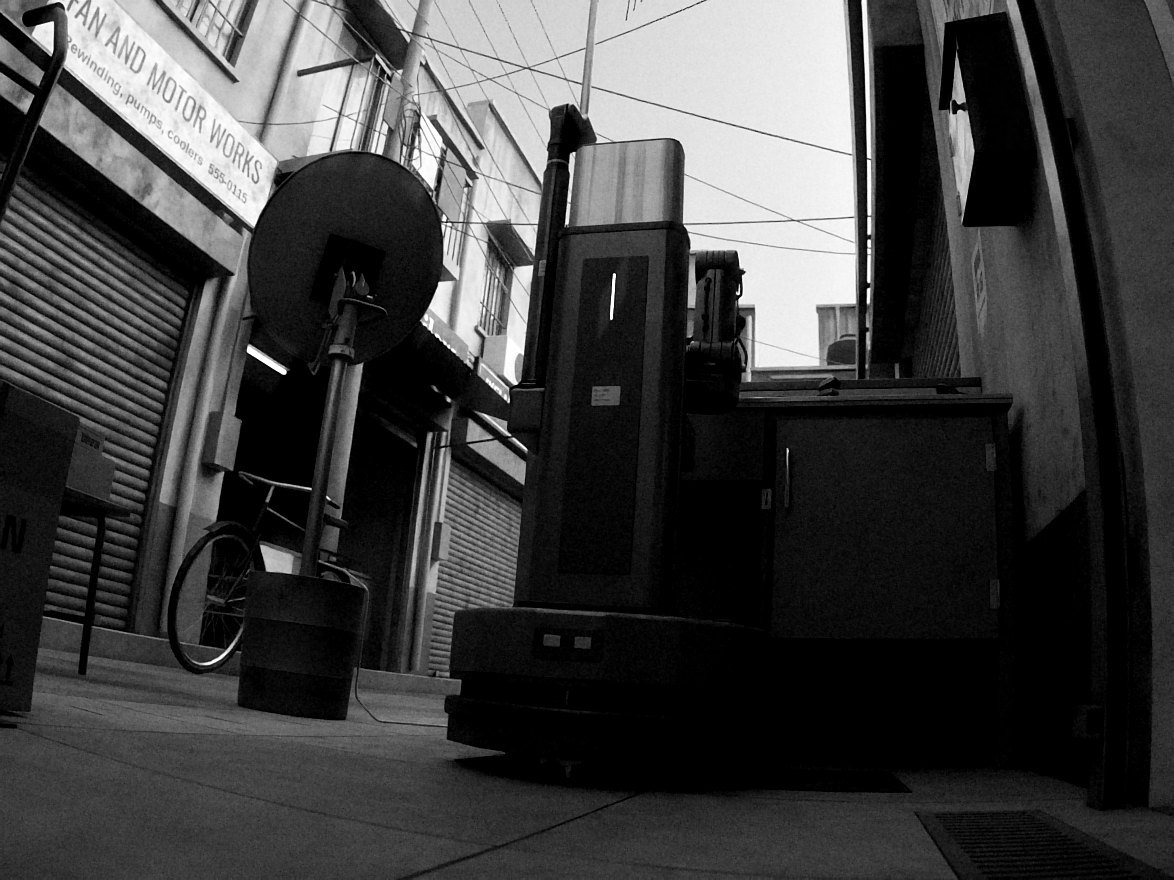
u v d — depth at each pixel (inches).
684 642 47.20
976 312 92.12
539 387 59.34
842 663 86.35
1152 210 41.28
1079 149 46.07
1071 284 42.72
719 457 75.11
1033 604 62.64
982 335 88.59
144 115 186.21
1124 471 40.85
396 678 252.88
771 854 27.16
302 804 29.33
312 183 97.23
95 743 34.48
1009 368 73.92
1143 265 40.62
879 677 84.79
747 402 75.67
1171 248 40.37
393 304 105.41
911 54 122.64
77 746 32.31
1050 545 57.73
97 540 79.49
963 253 100.06
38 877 13.73
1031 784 48.11
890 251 181.48
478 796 38.01
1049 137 44.57
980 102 59.74
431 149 282.57
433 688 275.71
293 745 50.46
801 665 87.51
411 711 123.55
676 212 59.66
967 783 50.96
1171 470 37.29
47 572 39.87
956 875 22.96
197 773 32.22
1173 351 38.88
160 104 191.21
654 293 56.99
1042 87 48.07
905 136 142.71
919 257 182.37
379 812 30.14
